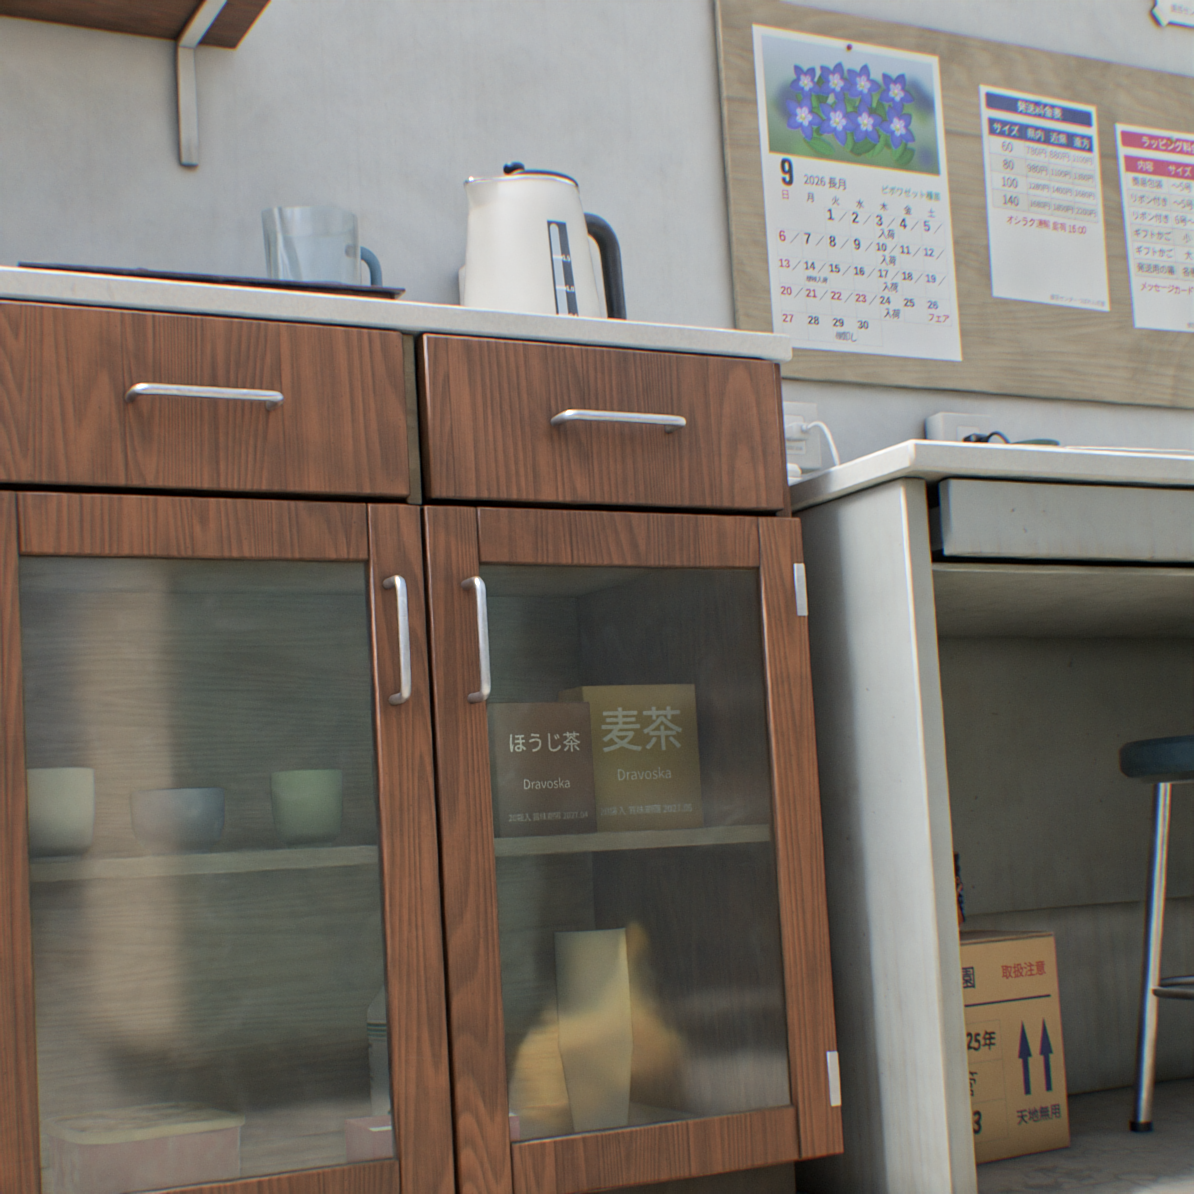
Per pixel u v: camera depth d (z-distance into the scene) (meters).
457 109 2.201
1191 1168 1.905
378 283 2.033
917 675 1.725
